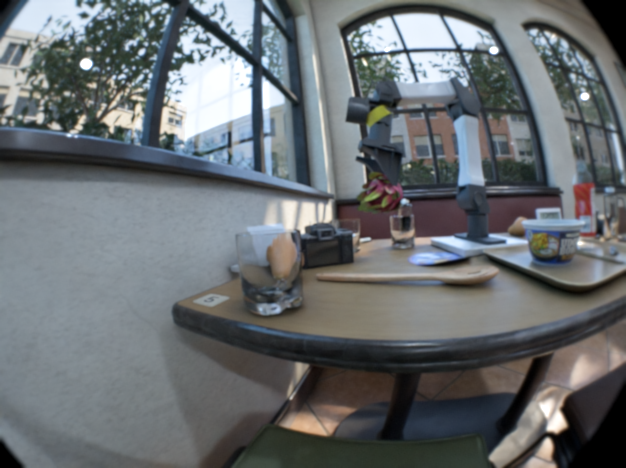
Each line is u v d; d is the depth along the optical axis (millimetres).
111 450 125
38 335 111
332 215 1340
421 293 250
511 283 202
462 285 245
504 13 641
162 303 309
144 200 292
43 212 143
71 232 181
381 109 472
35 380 81
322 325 205
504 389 487
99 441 118
